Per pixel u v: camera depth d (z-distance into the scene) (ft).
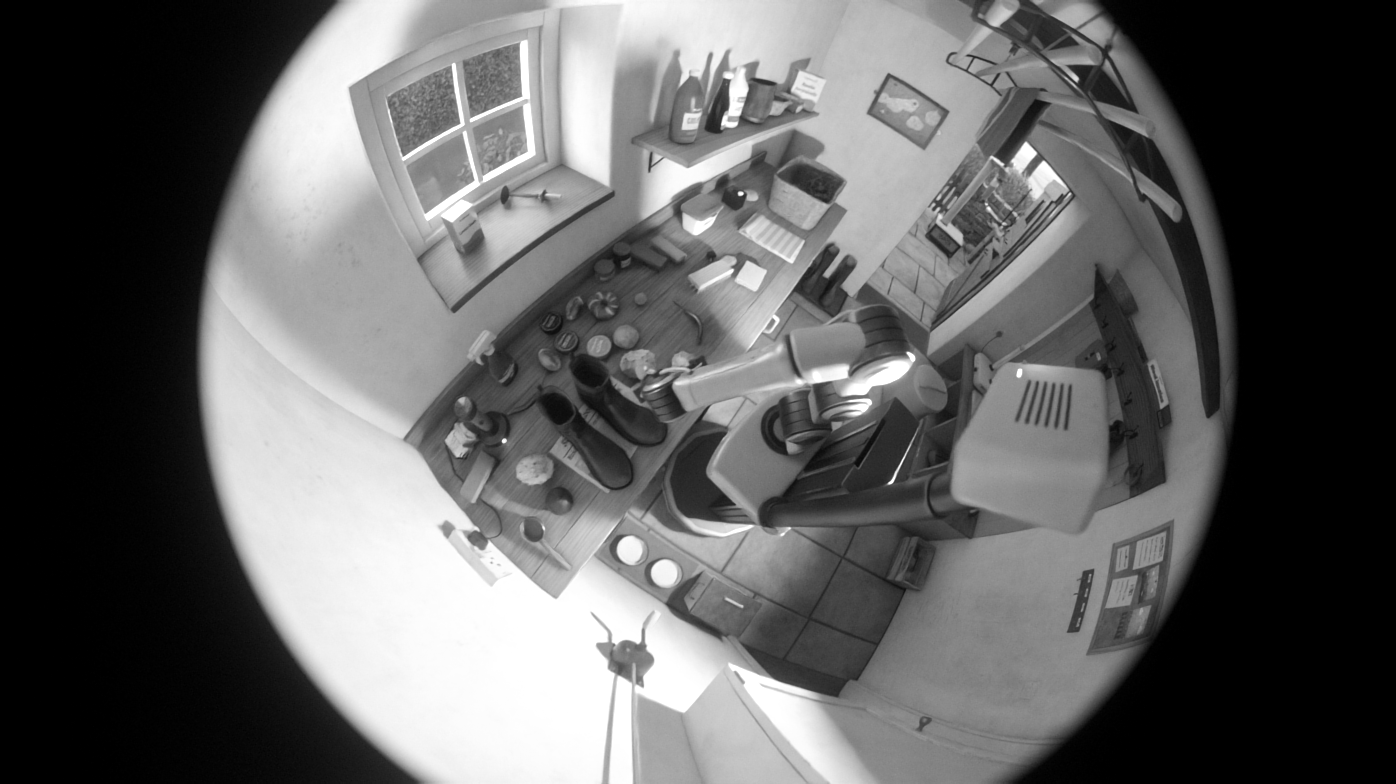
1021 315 5.633
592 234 3.188
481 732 0.283
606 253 3.558
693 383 1.477
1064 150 2.614
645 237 4.028
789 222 4.904
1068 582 1.744
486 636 0.904
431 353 2.005
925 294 10.024
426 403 2.168
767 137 5.305
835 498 1.424
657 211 3.994
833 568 5.203
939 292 10.409
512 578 1.769
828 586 5.011
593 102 2.169
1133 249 2.262
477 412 2.070
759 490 2.250
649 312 3.497
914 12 2.575
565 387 2.891
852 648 4.350
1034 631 1.699
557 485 2.460
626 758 0.555
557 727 0.572
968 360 6.740
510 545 2.085
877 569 5.304
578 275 3.338
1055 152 2.813
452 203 2.122
